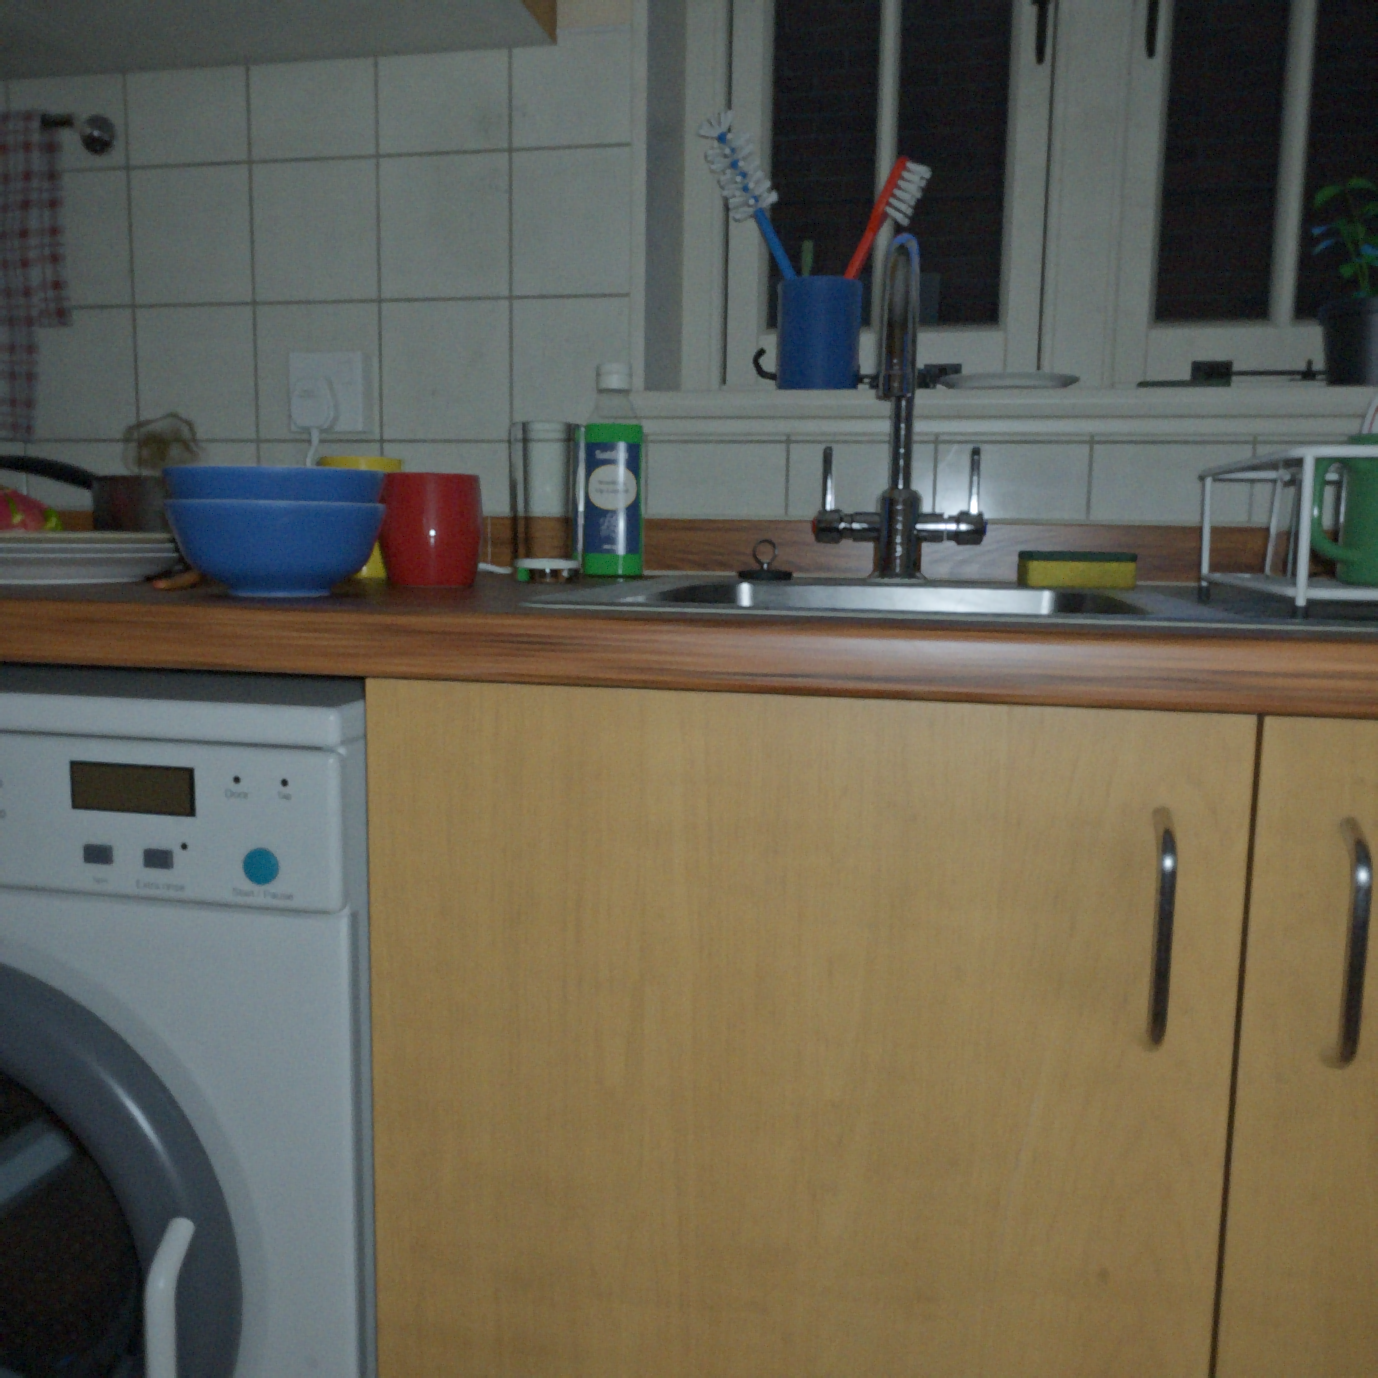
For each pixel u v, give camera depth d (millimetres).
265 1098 815
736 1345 753
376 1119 784
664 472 1302
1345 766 644
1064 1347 712
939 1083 708
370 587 967
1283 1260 681
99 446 1430
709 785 714
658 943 732
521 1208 771
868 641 666
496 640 708
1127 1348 705
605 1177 757
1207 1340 695
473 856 749
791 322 1302
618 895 733
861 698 692
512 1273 778
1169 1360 701
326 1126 808
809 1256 737
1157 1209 692
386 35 1251
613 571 1232
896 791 693
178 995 819
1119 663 641
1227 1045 673
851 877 704
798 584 1136
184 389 1401
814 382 1297
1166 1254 694
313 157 1338
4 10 1204
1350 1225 672
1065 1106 695
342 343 1356
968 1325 722
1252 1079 673
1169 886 638
